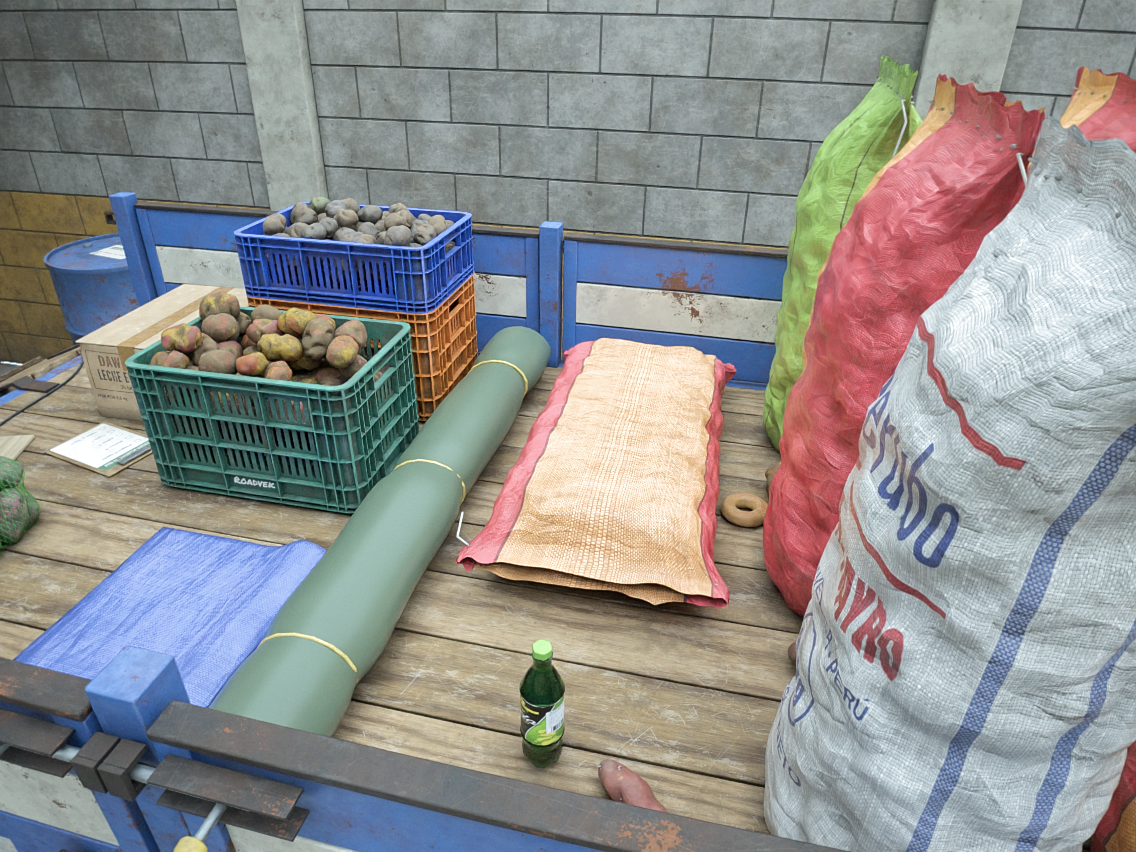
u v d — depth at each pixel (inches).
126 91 126.74
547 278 83.51
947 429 24.03
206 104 124.63
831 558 34.02
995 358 22.57
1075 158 25.88
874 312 41.37
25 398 80.36
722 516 64.07
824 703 30.97
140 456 70.29
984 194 35.33
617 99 109.70
